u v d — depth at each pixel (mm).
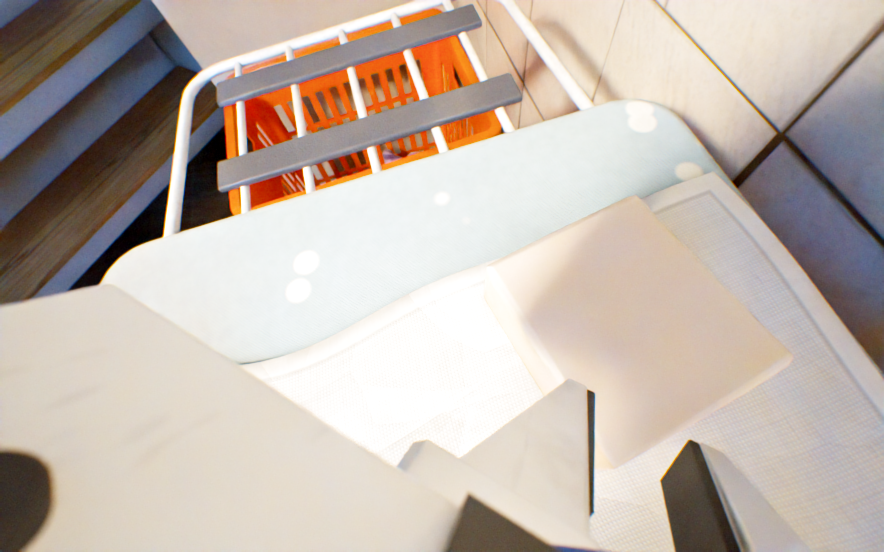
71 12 946
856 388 137
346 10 736
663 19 247
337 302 183
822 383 139
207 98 1240
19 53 898
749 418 138
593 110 211
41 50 890
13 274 1040
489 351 161
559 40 387
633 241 141
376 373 163
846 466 128
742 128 215
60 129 1146
